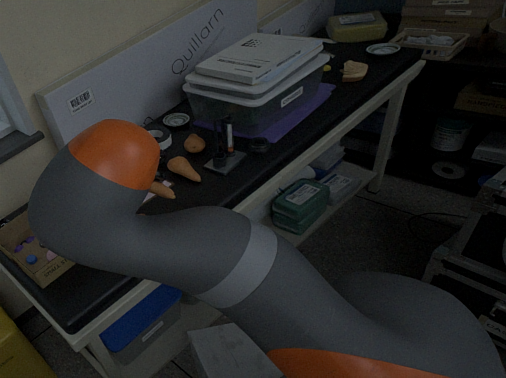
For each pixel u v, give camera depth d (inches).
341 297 17.81
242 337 34.11
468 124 66.63
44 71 57.57
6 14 51.11
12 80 55.09
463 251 47.83
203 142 54.34
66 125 58.78
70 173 19.51
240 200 48.44
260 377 31.34
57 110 56.78
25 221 52.86
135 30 63.24
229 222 19.08
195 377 61.59
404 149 74.32
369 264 67.27
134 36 62.48
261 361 32.21
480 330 17.21
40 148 62.99
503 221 42.36
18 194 64.51
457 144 69.07
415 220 70.99
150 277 19.67
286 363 18.20
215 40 68.42
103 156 19.05
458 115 64.42
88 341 43.28
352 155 83.77
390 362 16.10
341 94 56.31
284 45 52.29
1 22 51.20
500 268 45.56
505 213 41.69
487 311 49.64
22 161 62.18
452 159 69.14
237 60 52.89
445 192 73.52
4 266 50.62
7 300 73.60
